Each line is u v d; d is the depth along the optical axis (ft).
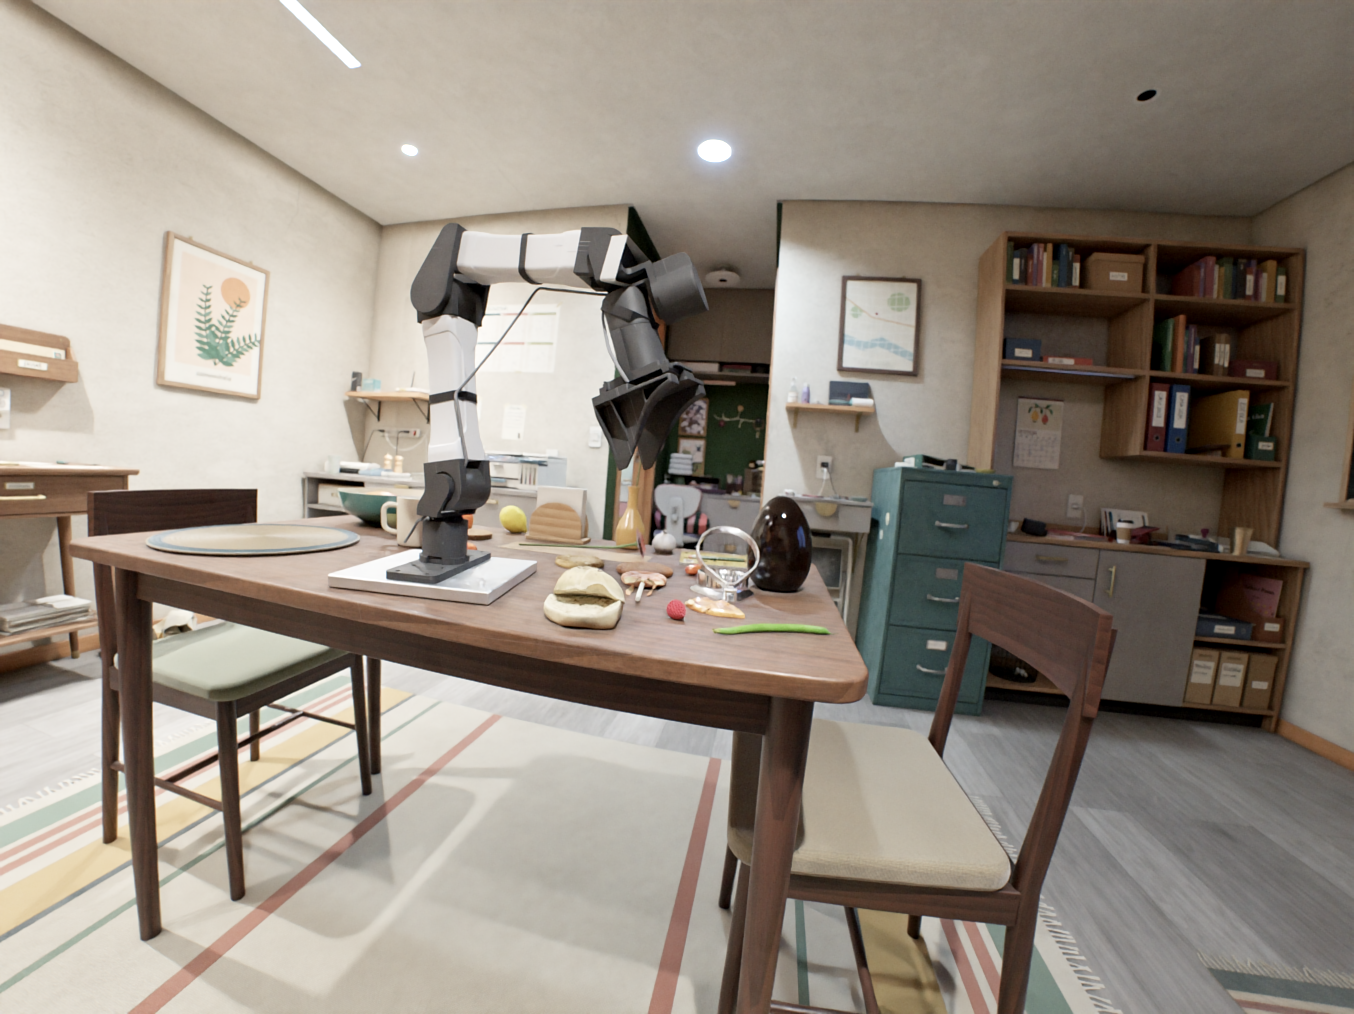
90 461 5.801
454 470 2.075
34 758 3.765
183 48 5.319
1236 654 6.156
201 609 2.230
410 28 5.136
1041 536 6.736
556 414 9.638
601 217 9.286
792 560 2.460
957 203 7.936
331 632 2.046
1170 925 3.058
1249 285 6.313
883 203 8.200
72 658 5.609
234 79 5.866
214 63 5.577
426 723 5.322
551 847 3.678
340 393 9.857
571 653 1.591
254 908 2.777
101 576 2.949
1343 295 5.582
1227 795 4.605
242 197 7.321
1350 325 5.495
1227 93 4.800
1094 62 4.750
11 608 4.774
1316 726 5.548
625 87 6.018
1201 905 3.221
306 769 4.220
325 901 2.914
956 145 6.440
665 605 2.134
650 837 3.896
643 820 4.104
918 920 2.979
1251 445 6.405
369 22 5.044
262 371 8.100
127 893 2.715
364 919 2.831
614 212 9.228
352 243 9.635
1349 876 3.454
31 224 4.958
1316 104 4.698
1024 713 6.568
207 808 3.543
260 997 2.276
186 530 2.620
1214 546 6.187
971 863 1.832
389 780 4.247
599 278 1.837
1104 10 4.166
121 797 3.494
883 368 8.316
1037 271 6.981
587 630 1.715
